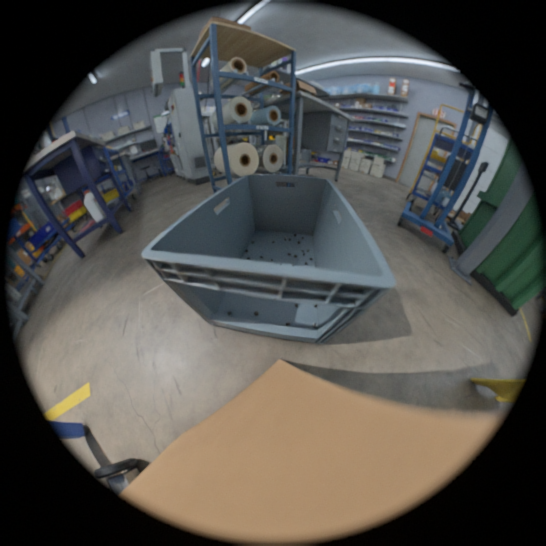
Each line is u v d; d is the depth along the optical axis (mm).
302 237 654
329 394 89
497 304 329
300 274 137
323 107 878
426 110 1232
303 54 1261
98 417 129
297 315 396
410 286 476
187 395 248
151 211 1098
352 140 2989
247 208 565
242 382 284
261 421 109
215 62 290
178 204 1141
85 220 1518
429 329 340
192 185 1711
